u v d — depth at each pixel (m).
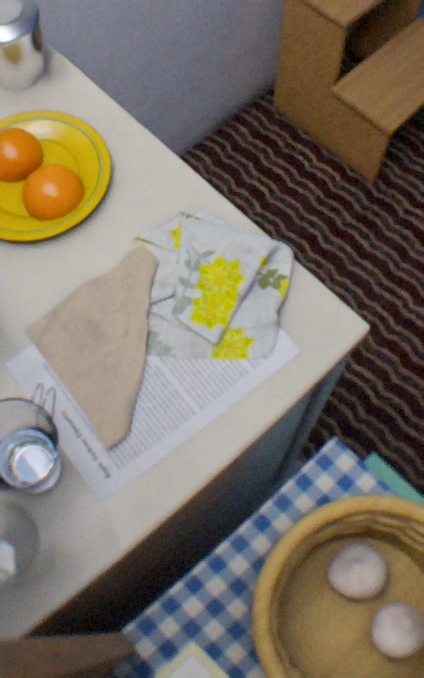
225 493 0.840
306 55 1.746
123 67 1.509
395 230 1.746
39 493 0.643
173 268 0.780
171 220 0.810
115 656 0.377
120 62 1.491
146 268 0.769
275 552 0.469
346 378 1.527
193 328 0.729
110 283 0.773
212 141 1.943
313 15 1.636
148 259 0.780
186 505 0.650
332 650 0.477
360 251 1.717
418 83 1.719
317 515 0.482
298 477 0.569
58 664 0.231
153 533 0.632
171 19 1.521
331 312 0.743
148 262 0.776
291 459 1.175
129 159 0.878
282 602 0.503
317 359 0.713
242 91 1.939
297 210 1.798
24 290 0.777
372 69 1.753
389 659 0.468
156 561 0.849
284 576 0.473
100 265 0.792
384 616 0.471
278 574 0.461
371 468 1.017
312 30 1.671
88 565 0.600
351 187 1.831
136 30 1.462
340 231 1.754
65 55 1.359
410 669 0.462
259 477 0.993
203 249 0.778
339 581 0.488
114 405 0.678
